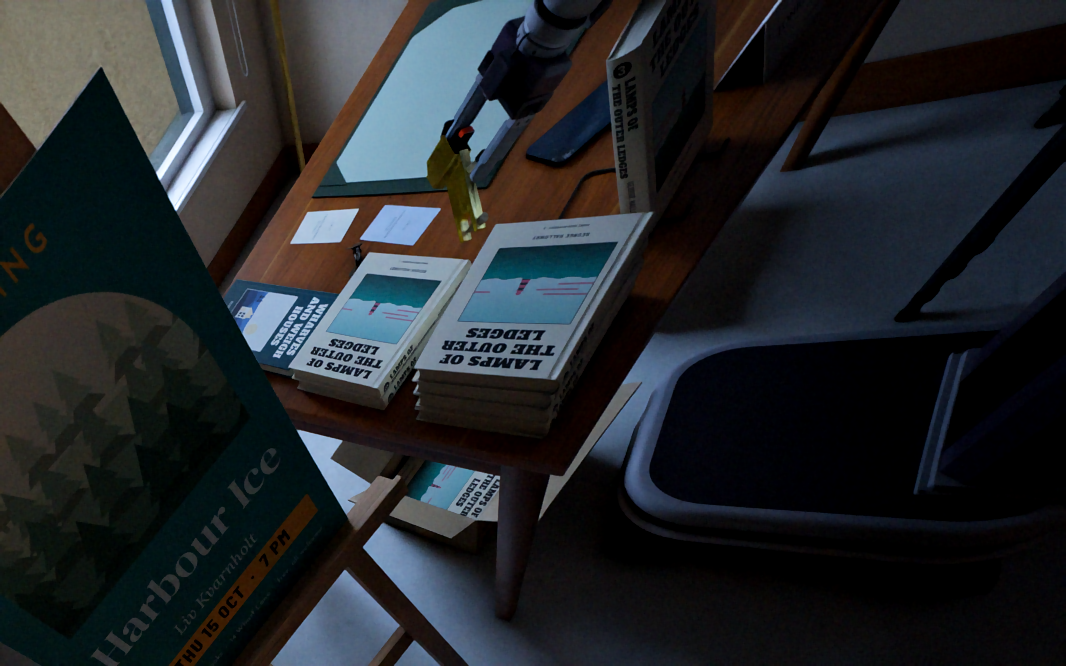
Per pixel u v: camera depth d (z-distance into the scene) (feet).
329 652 5.251
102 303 1.788
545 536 4.943
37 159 1.566
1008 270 4.606
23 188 1.570
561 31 2.689
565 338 2.525
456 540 5.050
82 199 1.657
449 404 2.885
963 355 3.739
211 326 2.029
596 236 2.662
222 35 6.614
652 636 4.406
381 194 3.823
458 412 2.887
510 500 3.308
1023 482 3.389
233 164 7.351
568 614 4.651
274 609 2.835
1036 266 4.563
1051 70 4.969
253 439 2.334
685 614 4.392
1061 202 4.672
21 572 1.979
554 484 4.306
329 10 6.519
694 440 4.074
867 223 5.046
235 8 6.628
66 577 2.088
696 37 2.717
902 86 5.238
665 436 4.148
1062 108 4.804
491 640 4.777
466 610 4.940
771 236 5.271
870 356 3.929
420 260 3.247
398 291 3.224
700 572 4.463
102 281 1.765
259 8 6.860
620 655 4.427
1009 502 3.455
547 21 2.845
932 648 3.935
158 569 2.318
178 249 1.861
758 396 4.049
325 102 7.225
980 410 3.409
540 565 4.867
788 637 4.158
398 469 5.322
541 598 4.765
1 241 1.583
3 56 13.616
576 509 4.940
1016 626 3.873
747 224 5.387
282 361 3.518
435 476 5.114
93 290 1.759
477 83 3.020
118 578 2.222
